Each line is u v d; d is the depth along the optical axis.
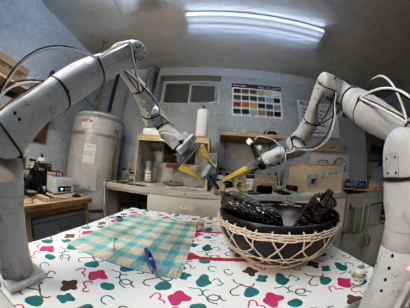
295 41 1.260
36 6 0.557
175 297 0.247
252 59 1.651
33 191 0.595
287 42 1.298
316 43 1.207
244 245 0.364
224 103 1.789
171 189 1.101
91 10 0.900
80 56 1.329
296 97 1.766
